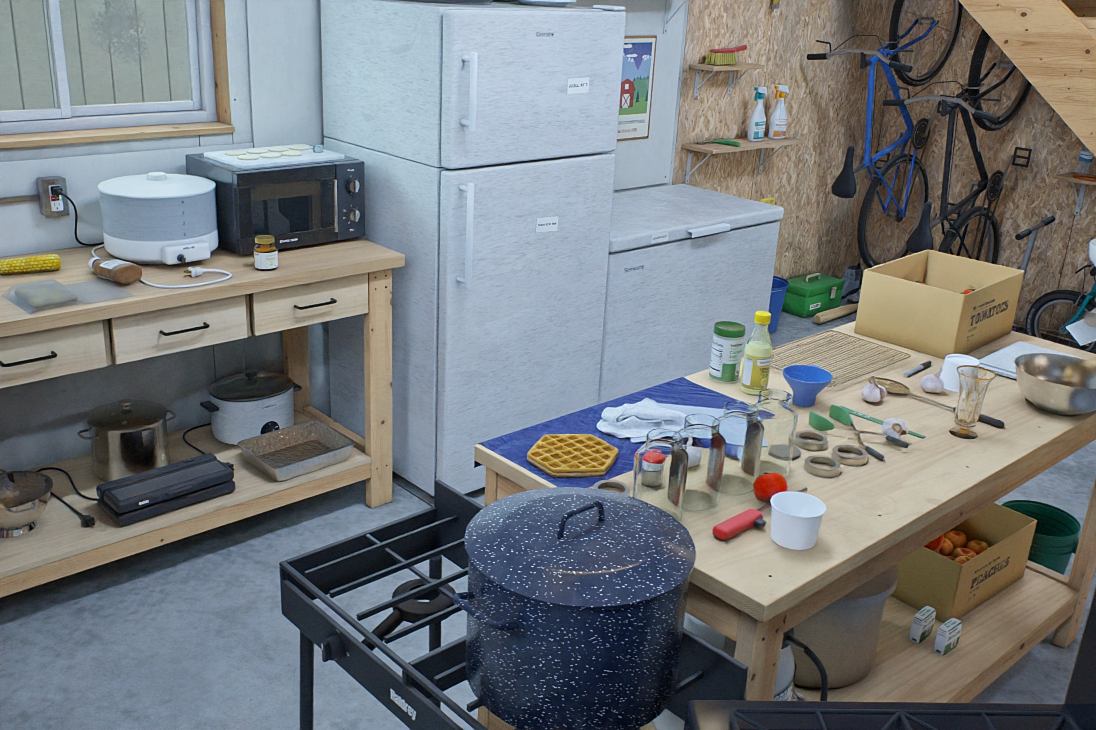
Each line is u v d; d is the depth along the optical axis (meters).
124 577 3.246
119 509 3.103
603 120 3.677
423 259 3.493
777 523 1.906
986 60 5.836
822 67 5.797
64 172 3.262
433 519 2.257
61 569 3.003
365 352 3.534
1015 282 3.059
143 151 3.407
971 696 2.689
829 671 2.555
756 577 1.810
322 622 1.939
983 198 6.010
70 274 3.069
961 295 2.825
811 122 5.882
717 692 1.740
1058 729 1.371
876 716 1.401
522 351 3.747
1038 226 4.885
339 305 3.376
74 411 3.522
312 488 3.522
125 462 3.350
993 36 4.845
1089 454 4.460
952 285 3.246
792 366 2.581
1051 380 2.682
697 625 2.180
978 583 2.909
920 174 6.111
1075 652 3.124
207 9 3.534
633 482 2.120
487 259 3.506
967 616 2.915
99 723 2.638
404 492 3.847
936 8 5.982
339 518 3.648
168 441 3.689
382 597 3.214
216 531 3.527
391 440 3.690
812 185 6.074
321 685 2.816
